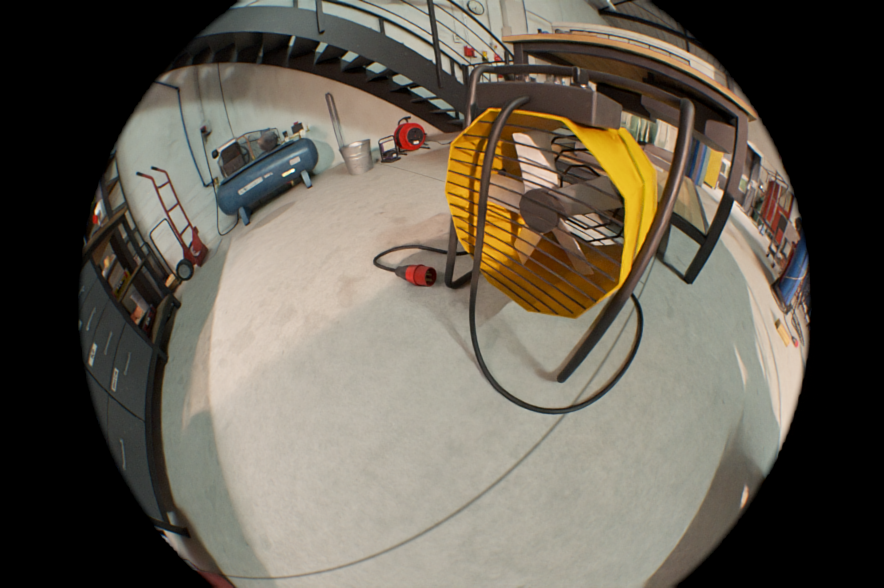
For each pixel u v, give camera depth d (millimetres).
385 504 321
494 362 507
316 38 558
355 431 426
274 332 624
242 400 466
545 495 304
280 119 1320
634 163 221
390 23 1063
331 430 426
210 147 953
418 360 530
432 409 451
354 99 1649
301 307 683
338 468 369
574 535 226
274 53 690
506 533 263
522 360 502
